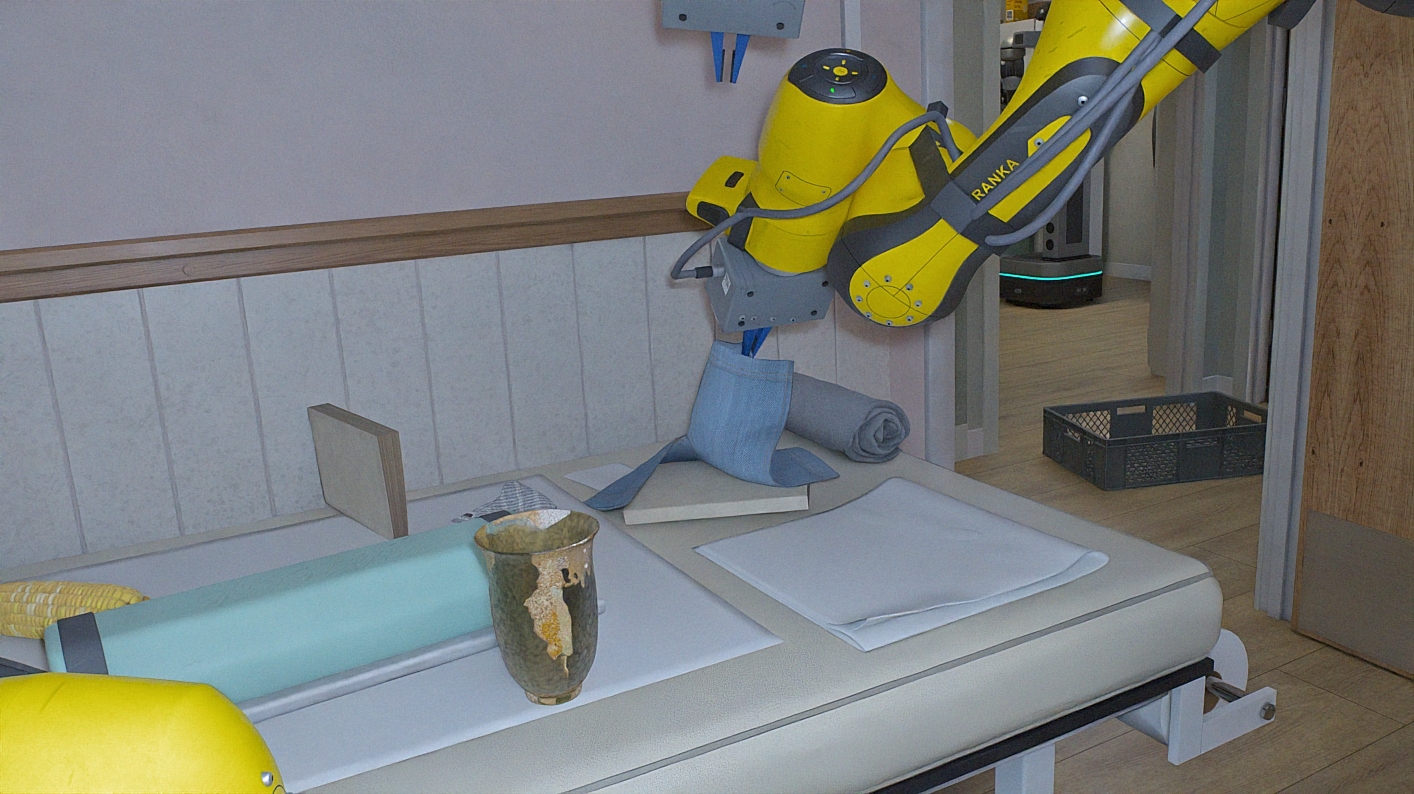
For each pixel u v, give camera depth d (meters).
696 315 1.394
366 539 1.029
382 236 1.175
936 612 0.798
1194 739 0.908
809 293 0.960
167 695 0.305
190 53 1.075
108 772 0.277
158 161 1.079
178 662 0.686
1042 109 0.654
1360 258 1.915
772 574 0.891
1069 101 0.646
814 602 0.834
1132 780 1.713
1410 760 1.713
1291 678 1.988
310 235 1.139
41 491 1.079
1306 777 1.690
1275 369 2.151
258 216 1.132
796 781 0.690
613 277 1.330
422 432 1.253
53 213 1.044
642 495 1.051
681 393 1.404
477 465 1.292
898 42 1.469
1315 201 2.022
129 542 1.126
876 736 0.715
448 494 1.150
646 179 1.332
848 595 0.842
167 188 1.087
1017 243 6.679
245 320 1.142
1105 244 7.063
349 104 1.155
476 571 0.798
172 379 1.118
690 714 0.690
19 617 0.822
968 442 3.399
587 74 1.272
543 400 1.316
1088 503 2.956
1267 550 2.231
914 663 0.747
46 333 1.056
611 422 1.365
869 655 0.755
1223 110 3.690
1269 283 3.770
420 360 1.237
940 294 0.759
